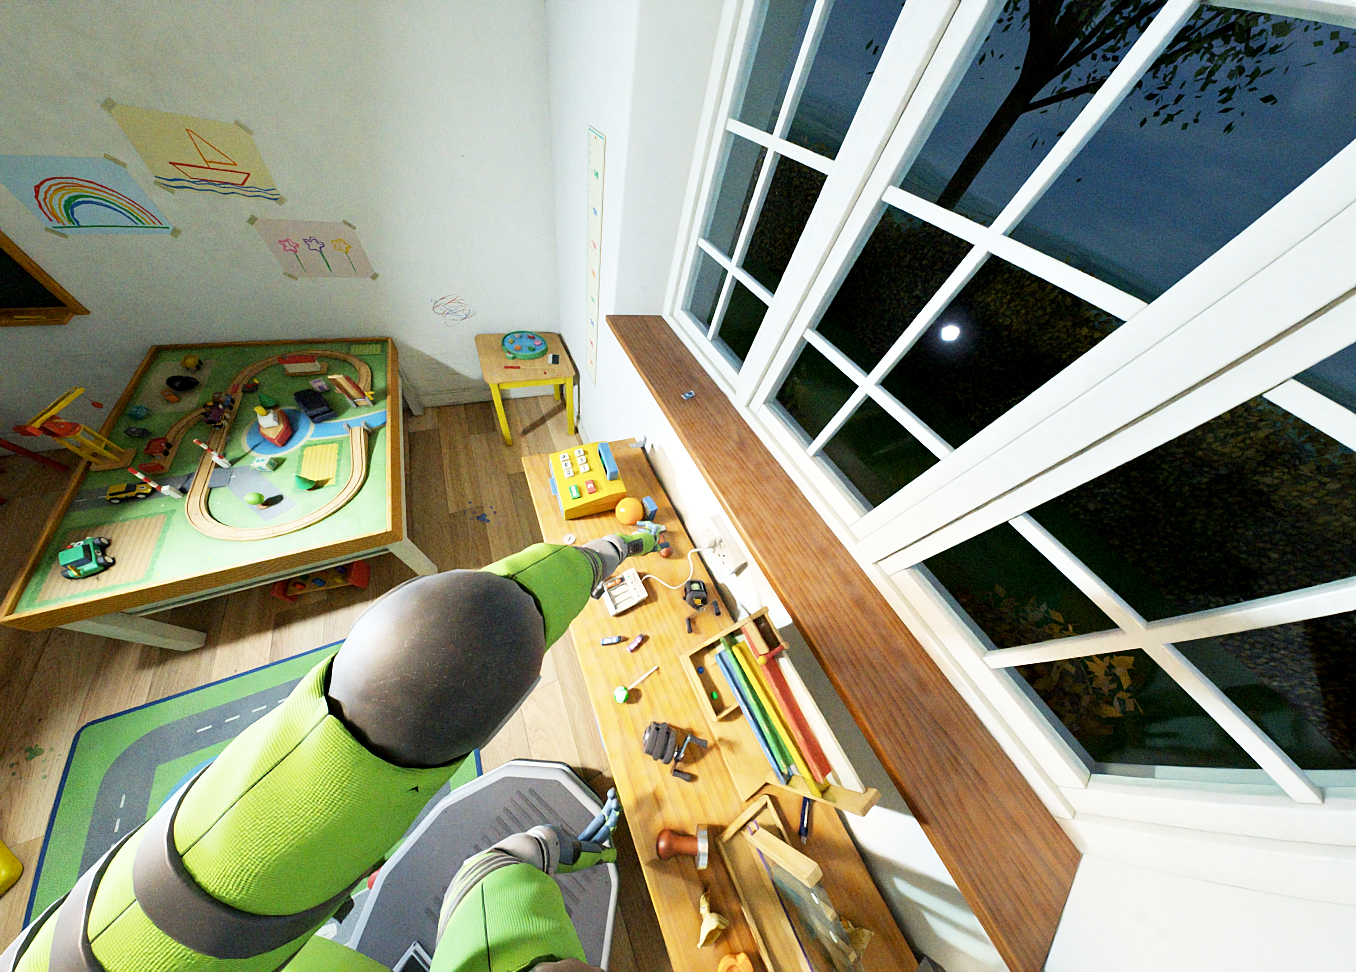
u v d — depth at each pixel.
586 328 1.446
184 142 0.909
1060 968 0.369
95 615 0.758
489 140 1.216
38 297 0.971
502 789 0.870
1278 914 0.299
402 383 1.699
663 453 1.036
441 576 0.180
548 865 0.401
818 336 0.717
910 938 0.564
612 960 0.876
